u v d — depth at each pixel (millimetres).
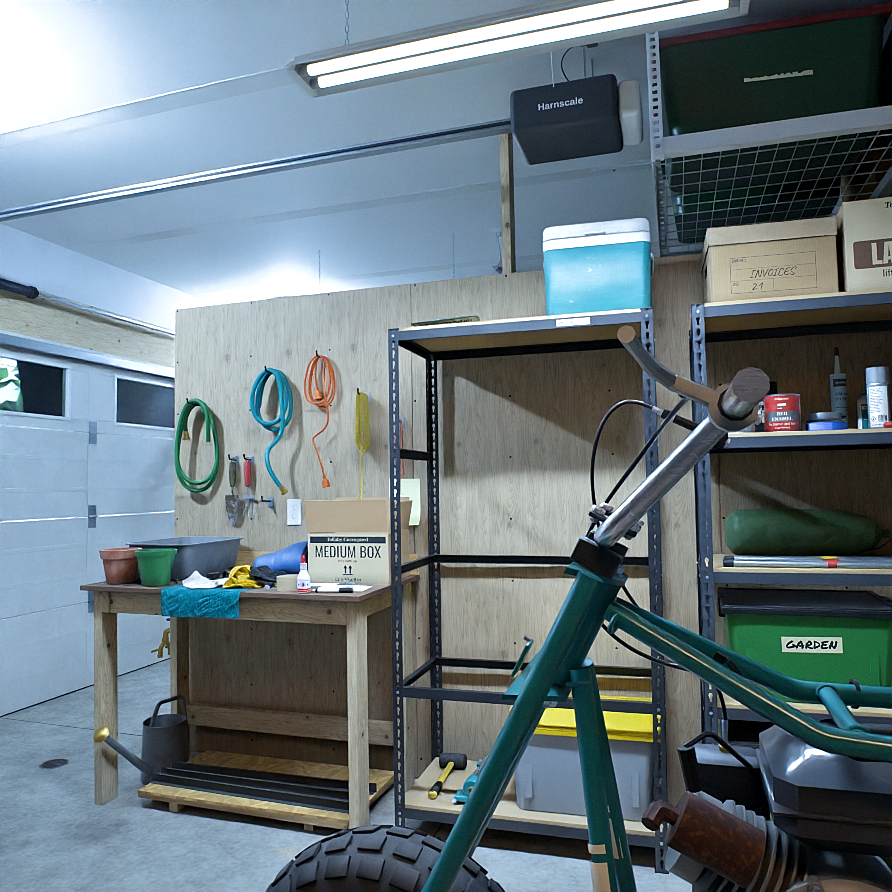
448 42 1844
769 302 2199
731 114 2226
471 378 2974
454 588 2955
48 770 3091
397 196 3745
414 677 2692
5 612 3875
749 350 2653
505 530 2901
